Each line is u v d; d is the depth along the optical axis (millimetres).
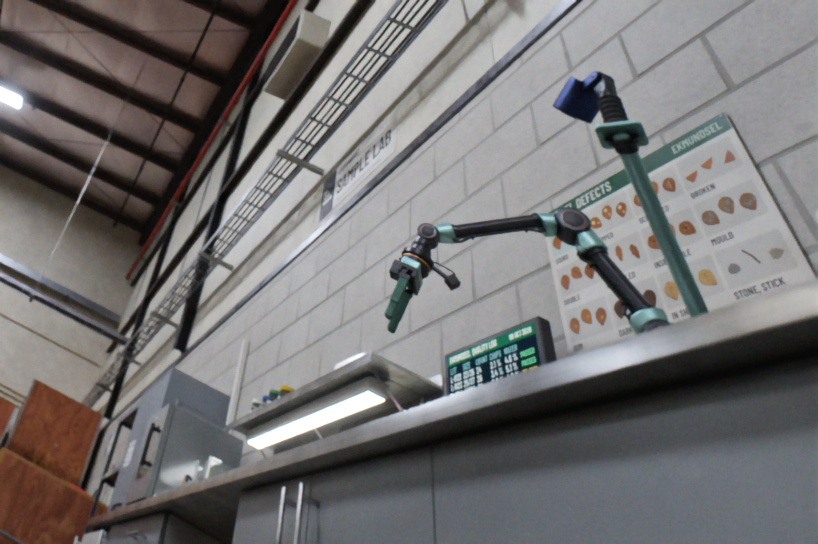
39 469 5192
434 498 884
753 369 569
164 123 12431
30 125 13795
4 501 4906
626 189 1577
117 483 4119
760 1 1447
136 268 14366
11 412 10659
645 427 635
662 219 947
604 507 643
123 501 3721
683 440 596
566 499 687
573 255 1655
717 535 538
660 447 614
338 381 2203
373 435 1026
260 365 3675
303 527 1197
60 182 15191
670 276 1366
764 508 514
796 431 515
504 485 775
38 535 4807
